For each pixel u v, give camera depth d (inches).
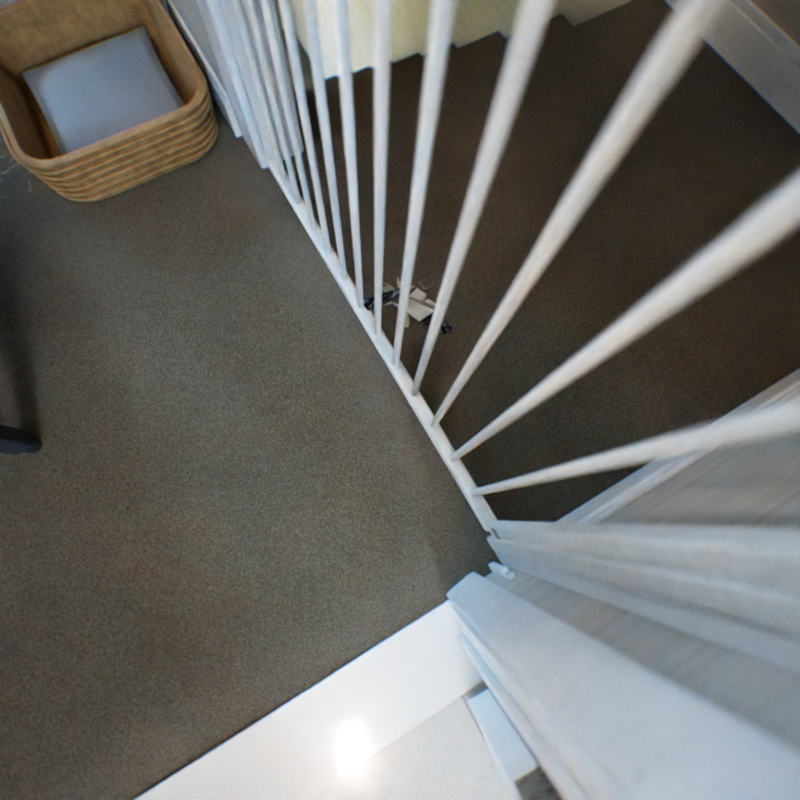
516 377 30.26
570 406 29.74
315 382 29.99
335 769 23.79
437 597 26.36
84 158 29.89
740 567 7.97
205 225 33.32
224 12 22.82
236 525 27.36
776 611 7.53
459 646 25.51
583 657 11.51
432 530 27.42
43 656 25.24
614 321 31.52
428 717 24.51
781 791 5.90
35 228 33.06
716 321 31.62
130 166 32.17
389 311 31.53
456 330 31.18
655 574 10.58
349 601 26.24
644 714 8.56
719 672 9.32
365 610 26.12
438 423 27.11
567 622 15.23
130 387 29.73
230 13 22.97
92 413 29.21
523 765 17.41
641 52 38.74
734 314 31.79
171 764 23.89
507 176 34.90
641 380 30.31
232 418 29.23
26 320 30.99
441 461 28.61
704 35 39.05
